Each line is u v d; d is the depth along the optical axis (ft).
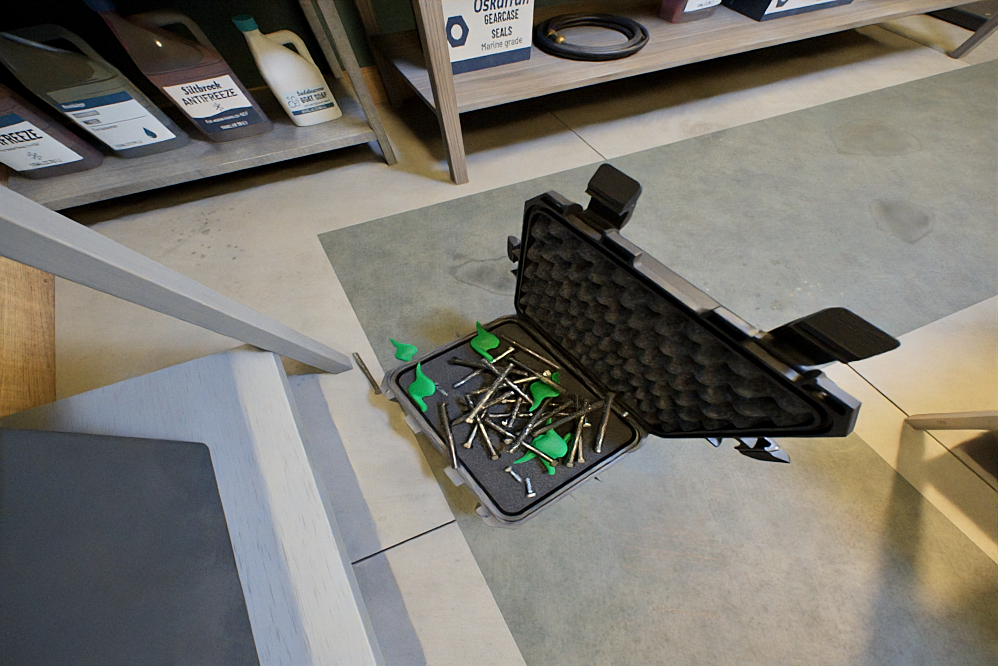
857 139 3.515
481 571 1.800
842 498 1.961
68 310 2.555
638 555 1.833
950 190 3.159
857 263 2.760
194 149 2.841
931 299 2.598
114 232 2.920
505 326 2.049
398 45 3.015
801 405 0.820
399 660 1.636
